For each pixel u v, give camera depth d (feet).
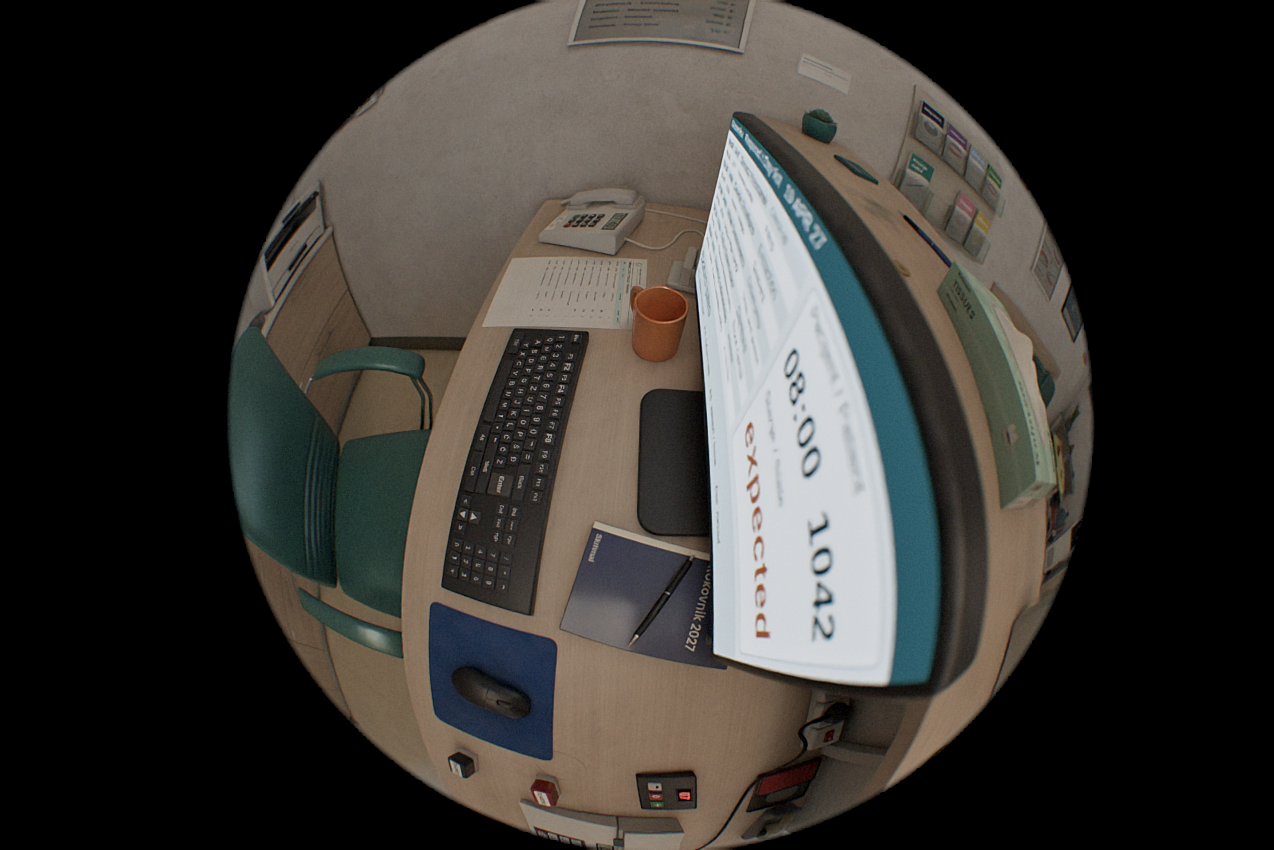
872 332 0.427
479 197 2.770
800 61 1.268
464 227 3.076
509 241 3.327
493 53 1.060
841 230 0.491
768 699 1.198
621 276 2.336
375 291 3.652
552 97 1.866
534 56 1.309
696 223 2.797
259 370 0.876
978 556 0.230
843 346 0.508
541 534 1.442
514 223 3.128
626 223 2.385
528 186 2.751
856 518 0.443
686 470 1.684
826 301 0.555
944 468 0.288
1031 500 0.459
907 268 0.891
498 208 2.935
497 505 1.471
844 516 0.475
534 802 0.609
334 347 3.388
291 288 1.776
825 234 0.533
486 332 2.004
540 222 2.631
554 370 1.834
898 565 0.329
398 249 3.127
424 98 1.260
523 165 2.524
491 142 2.202
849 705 1.098
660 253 2.511
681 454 1.720
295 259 1.572
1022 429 0.450
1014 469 0.467
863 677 0.311
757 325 0.913
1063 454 4.174
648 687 1.215
